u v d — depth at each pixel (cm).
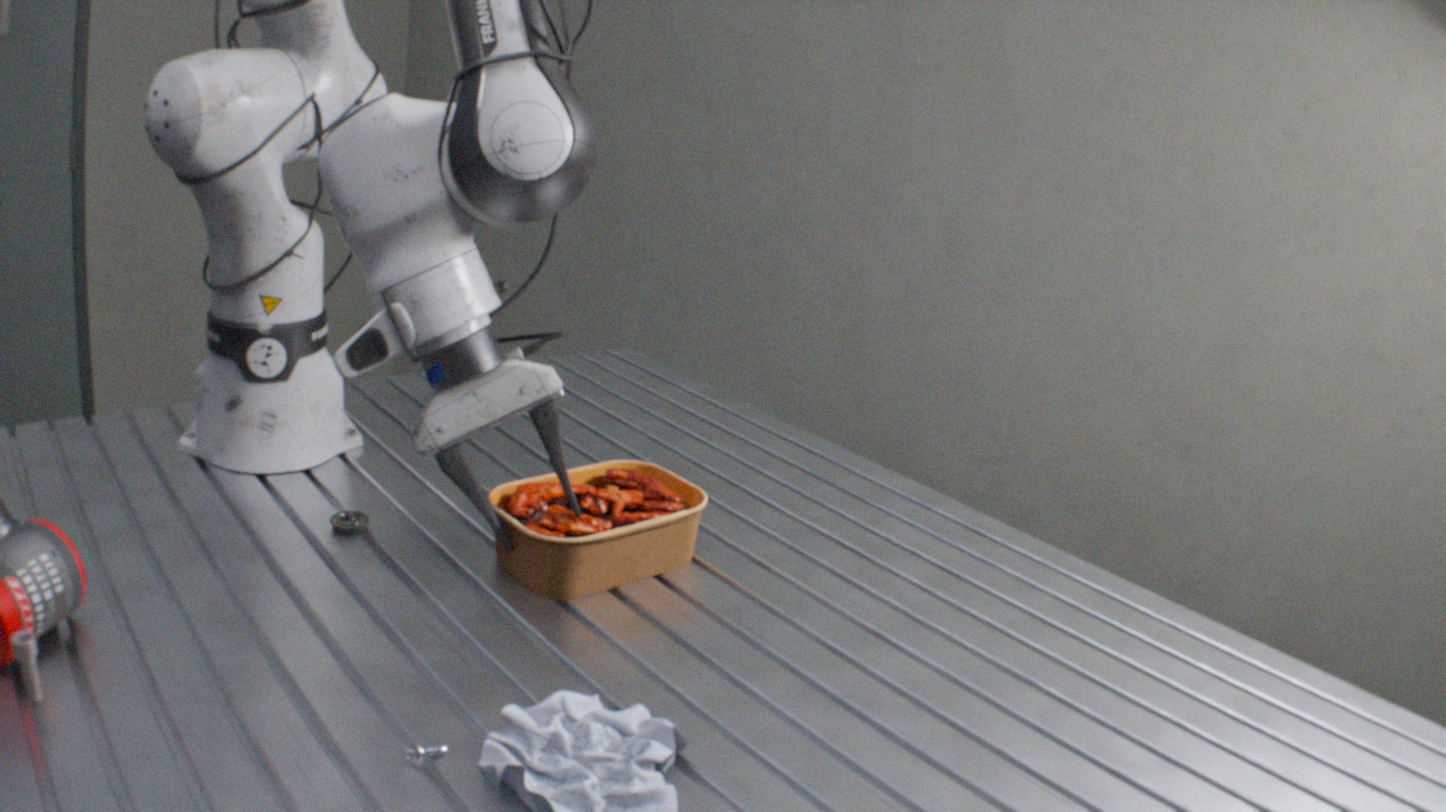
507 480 103.6
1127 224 138.0
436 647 74.5
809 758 67.1
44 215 239.3
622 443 116.1
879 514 105.1
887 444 175.3
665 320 215.5
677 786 63.1
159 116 83.2
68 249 246.2
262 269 93.7
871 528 102.1
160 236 262.2
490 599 83.4
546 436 82.9
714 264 202.3
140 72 245.3
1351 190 113.8
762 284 193.1
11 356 242.7
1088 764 68.2
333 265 298.1
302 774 59.0
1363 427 116.2
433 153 78.3
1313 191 117.6
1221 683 78.9
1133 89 134.3
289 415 98.7
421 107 78.1
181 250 267.2
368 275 77.7
